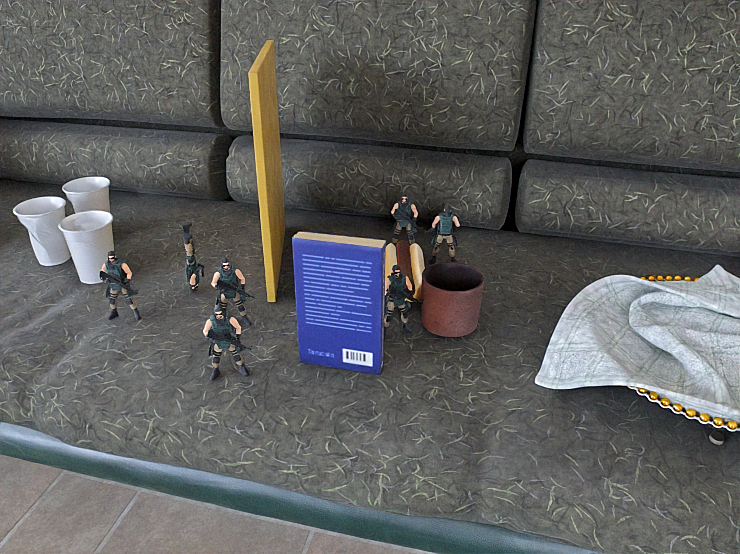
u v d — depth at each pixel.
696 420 0.643
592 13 0.936
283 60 1.063
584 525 0.606
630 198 1.003
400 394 0.733
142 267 1.006
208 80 1.127
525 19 0.970
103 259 0.943
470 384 0.753
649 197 0.996
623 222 1.013
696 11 0.897
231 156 1.166
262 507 0.732
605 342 0.751
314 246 0.697
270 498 0.724
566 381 0.726
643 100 0.949
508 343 0.828
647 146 0.974
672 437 0.671
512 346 0.821
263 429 0.693
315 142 1.167
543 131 1.013
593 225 1.029
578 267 1.011
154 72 1.131
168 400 0.726
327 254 0.698
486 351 0.813
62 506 1.069
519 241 1.093
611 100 0.962
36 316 0.883
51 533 1.019
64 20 1.142
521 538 0.663
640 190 1.003
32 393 0.760
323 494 0.667
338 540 1.018
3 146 1.263
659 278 0.885
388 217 1.162
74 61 1.159
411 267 0.935
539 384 0.747
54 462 0.795
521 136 1.161
